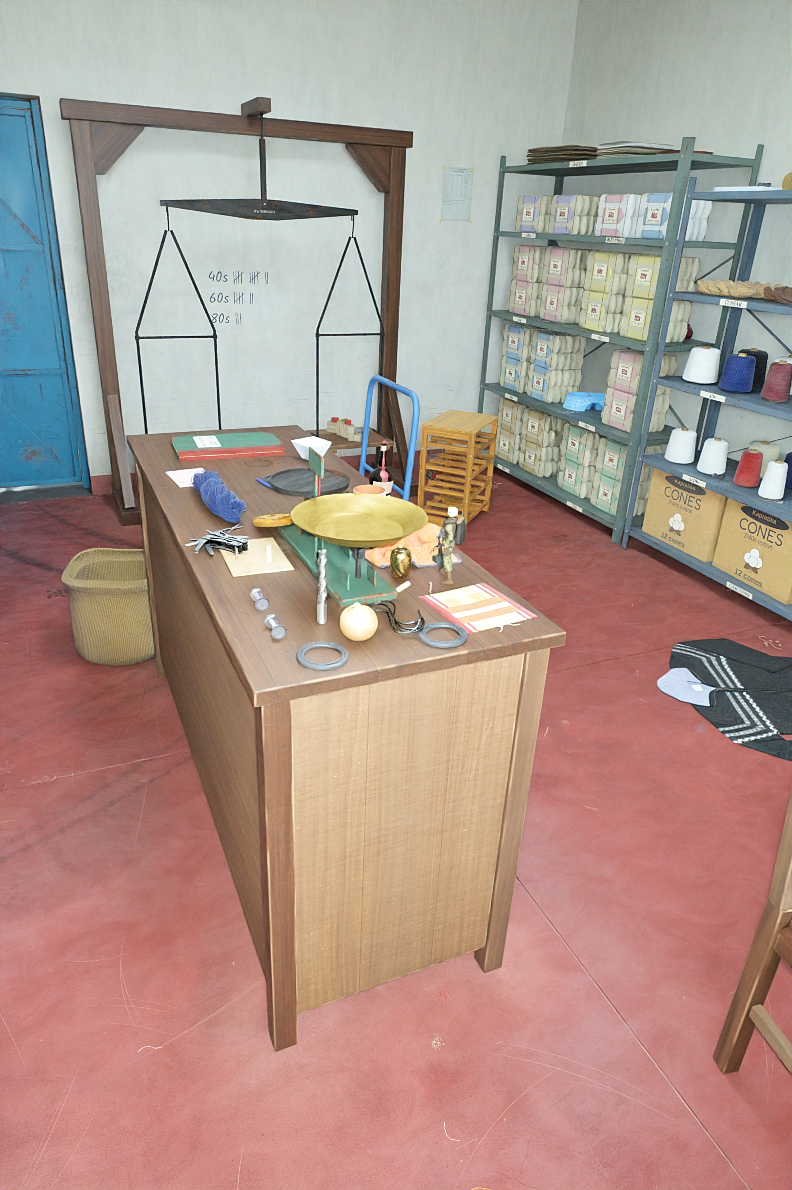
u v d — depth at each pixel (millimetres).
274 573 1588
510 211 4984
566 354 4745
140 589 2823
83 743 2498
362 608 1323
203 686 1898
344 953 1571
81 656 2945
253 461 2307
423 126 4553
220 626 1381
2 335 4329
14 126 3966
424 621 1400
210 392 4696
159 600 2574
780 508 3320
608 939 1889
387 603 1484
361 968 1613
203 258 4371
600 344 4867
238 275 4483
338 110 4335
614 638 3292
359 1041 1629
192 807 2250
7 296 4262
